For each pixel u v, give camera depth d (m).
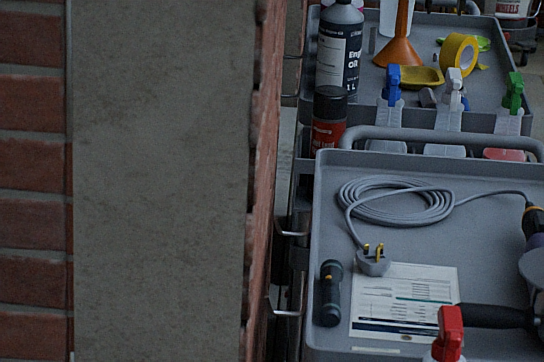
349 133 2.257
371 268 1.857
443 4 3.096
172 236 1.479
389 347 1.692
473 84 2.695
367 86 2.646
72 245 1.492
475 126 2.446
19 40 1.397
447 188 2.130
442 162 2.224
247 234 1.473
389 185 2.171
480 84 2.697
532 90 5.143
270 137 1.797
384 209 2.092
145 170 1.447
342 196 2.096
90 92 1.413
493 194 2.158
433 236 2.009
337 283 1.797
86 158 1.445
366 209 2.056
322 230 2.007
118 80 1.406
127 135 1.431
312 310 1.766
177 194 1.457
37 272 1.508
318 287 1.834
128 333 1.534
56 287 1.515
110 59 1.397
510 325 1.679
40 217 1.480
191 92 1.407
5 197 1.475
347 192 2.115
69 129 1.431
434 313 1.780
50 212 1.477
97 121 1.427
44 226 1.485
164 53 1.391
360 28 2.440
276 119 2.107
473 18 3.051
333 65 2.453
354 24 2.424
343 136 2.254
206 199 1.458
